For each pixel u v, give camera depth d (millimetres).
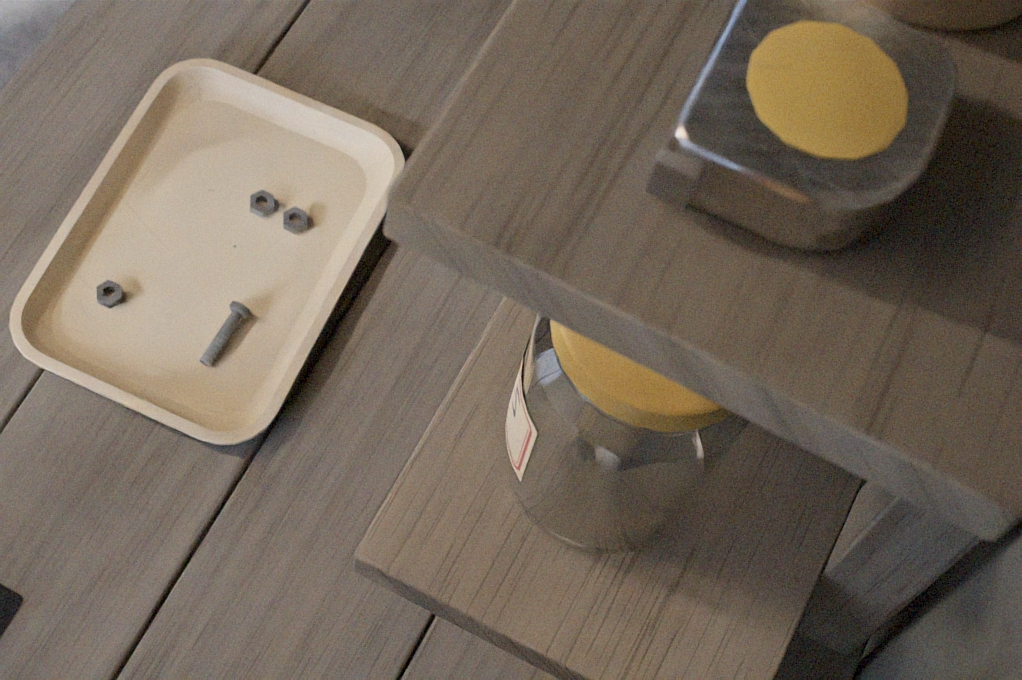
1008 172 391
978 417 361
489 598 600
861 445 359
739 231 374
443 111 380
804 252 374
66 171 1110
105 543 1000
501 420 631
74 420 1033
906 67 370
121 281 1076
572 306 369
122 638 976
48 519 1002
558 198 372
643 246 370
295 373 1045
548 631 597
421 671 989
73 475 1017
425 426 1059
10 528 997
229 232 1101
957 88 373
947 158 390
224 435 1021
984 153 392
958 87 400
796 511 628
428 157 373
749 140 356
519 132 379
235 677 974
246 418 1041
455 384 636
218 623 987
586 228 370
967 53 405
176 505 1017
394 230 379
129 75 1149
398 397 1066
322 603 1001
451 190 370
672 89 389
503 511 615
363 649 991
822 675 674
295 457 1040
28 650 965
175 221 1100
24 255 1079
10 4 2233
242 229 1104
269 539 1014
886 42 373
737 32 369
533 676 996
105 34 1162
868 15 376
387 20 1194
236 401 1049
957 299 373
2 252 1078
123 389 1034
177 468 1027
